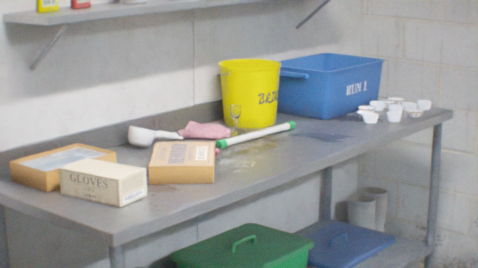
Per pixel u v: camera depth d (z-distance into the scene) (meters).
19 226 2.558
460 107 3.681
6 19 2.371
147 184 2.376
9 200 2.273
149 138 2.748
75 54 2.627
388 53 3.878
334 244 3.500
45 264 2.665
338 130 3.019
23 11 2.439
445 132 3.759
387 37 3.863
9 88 2.447
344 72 3.195
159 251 3.089
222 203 2.287
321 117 3.185
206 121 3.152
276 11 3.407
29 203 2.208
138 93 2.876
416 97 3.825
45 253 2.659
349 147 2.776
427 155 3.848
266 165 2.566
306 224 3.842
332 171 3.943
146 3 2.613
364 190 4.043
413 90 3.828
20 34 2.445
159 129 2.961
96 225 2.035
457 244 3.828
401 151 3.940
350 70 3.226
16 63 2.452
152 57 2.900
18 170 2.369
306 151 2.728
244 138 2.833
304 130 3.022
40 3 2.352
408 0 3.747
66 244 2.725
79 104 2.676
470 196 3.737
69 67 2.617
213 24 3.119
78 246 2.768
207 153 2.494
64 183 2.261
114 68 2.769
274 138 2.905
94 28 2.671
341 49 3.836
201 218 3.248
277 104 3.314
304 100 3.217
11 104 2.463
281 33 3.457
